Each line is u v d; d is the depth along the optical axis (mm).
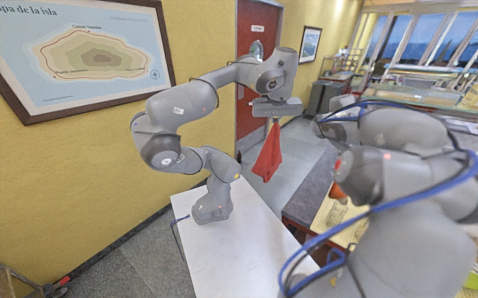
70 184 1138
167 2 1188
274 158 859
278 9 2254
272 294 641
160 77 1329
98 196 1304
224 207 889
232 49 1810
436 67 2123
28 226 1050
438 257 211
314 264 728
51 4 812
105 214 1397
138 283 1362
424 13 4584
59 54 888
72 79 959
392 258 237
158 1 1123
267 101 708
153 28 1172
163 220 1839
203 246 789
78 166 1136
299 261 271
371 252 261
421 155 298
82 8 892
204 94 470
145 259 1511
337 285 302
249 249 779
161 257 1525
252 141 3043
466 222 269
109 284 1355
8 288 895
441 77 1969
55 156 1029
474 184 262
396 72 2165
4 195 926
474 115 878
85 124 1084
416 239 224
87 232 1338
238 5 1734
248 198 1031
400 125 318
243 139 2775
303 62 3312
